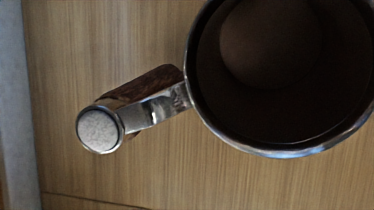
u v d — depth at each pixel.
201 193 0.313
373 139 0.265
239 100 0.205
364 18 0.124
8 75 0.296
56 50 0.306
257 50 0.254
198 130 0.296
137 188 0.327
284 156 0.140
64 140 0.331
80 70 0.306
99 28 0.291
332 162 0.277
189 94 0.141
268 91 0.256
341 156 0.274
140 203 0.331
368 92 0.130
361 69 0.142
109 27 0.288
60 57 0.307
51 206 0.357
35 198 0.352
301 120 0.169
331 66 0.199
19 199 0.327
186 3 0.269
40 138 0.336
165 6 0.273
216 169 0.303
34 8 0.299
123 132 0.148
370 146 0.267
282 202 0.297
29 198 0.342
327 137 0.137
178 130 0.300
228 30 0.255
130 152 0.318
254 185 0.299
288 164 0.286
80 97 0.313
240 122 0.164
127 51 0.291
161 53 0.284
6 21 0.287
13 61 0.300
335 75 0.183
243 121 0.168
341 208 0.287
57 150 0.336
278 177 0.292
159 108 0.146
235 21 0.252
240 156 0.294
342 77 0.168
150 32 0.282
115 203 0.340
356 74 0.148
